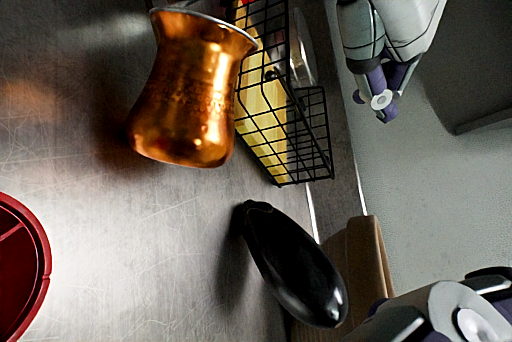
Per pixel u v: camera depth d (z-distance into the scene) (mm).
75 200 159
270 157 387
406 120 626
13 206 110
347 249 356
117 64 207
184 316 218
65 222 152
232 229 308
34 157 145
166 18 169
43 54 160
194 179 263
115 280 172
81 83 177
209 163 182
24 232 116
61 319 142
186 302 223
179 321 213
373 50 191
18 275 118
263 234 279
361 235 366
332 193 630
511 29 582
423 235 584
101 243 168
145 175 210
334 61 673
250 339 298
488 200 553
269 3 666
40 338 134
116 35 212
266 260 264
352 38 187
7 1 151
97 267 163
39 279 115
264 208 296
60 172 155
